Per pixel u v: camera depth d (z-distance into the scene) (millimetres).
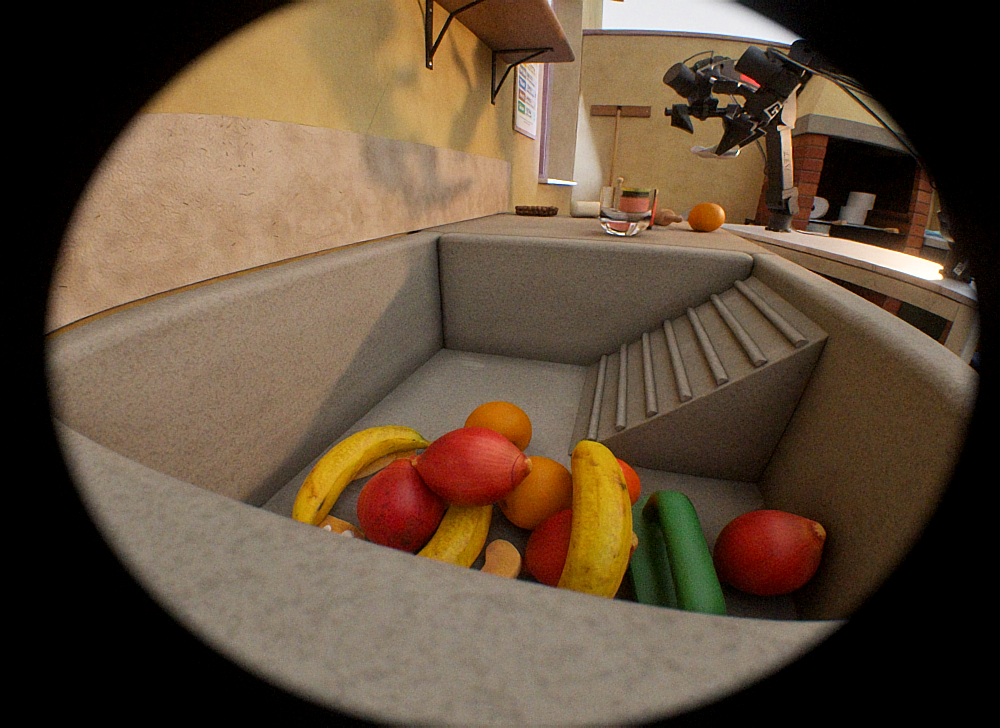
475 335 682
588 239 612
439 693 57
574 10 1934
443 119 716
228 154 309
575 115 2224
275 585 74
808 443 311
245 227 345
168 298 270
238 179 326
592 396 536
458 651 65
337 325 425
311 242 433
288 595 73
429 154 650
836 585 220
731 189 2246
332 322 416
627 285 576
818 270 774
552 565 255
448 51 674
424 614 71
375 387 519
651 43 1971
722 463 393
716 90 661
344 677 58
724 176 2222
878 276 630
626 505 244
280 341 350
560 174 2410
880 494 208
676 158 2244
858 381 258
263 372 335
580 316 617
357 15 428
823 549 251
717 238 693
